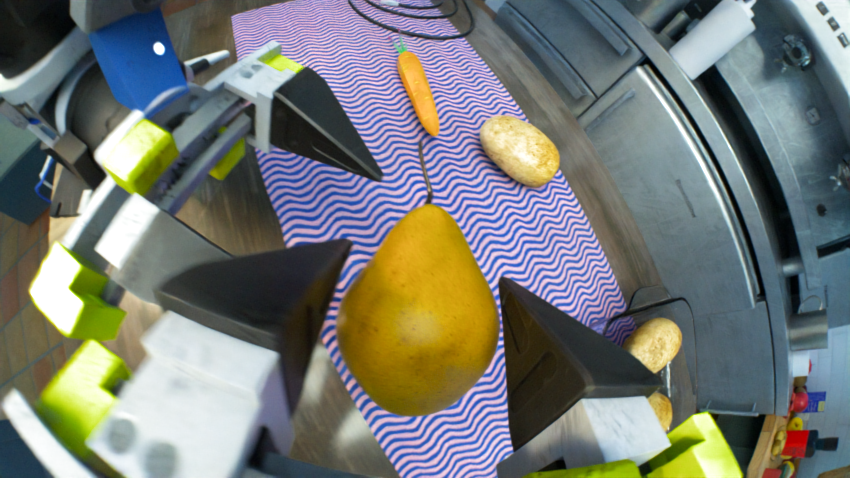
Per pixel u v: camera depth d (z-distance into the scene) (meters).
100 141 0.056
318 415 0.190
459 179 0.282
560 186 0.318
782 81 0.218
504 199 0.289
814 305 0.254
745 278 0.310
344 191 0.249
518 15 0.583
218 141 0.094
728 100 0.510
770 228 0.300
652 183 0.458
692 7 0.391
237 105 0.097
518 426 0.059
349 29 0.319
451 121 0.304
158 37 0.054
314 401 0.193
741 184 0.302
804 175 0.245
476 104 0.324
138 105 0.056
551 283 0.274
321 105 0.104
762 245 0.285
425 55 0.332
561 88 0.602
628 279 0.309
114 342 0.152
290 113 0.098
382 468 0.187
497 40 0.393
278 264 0.058
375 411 0.201
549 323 0.066
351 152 0.111
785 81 0.210
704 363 0.460
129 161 0.054
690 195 0.387
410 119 0.290
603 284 0.293
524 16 0.572
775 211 0.391
